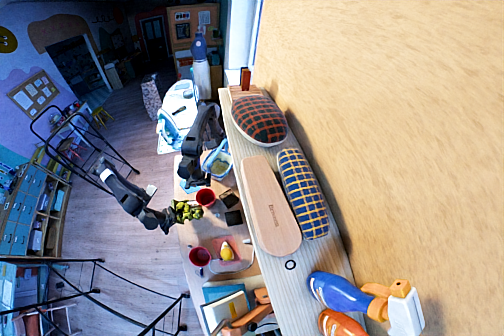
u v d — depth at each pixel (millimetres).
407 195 137
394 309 51
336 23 167
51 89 939
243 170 319
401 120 135
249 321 281
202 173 638
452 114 65
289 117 463
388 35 99
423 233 103
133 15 2471
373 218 200
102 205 1351
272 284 219
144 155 1897
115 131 2105
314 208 265
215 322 246
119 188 400
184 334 679
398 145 148
